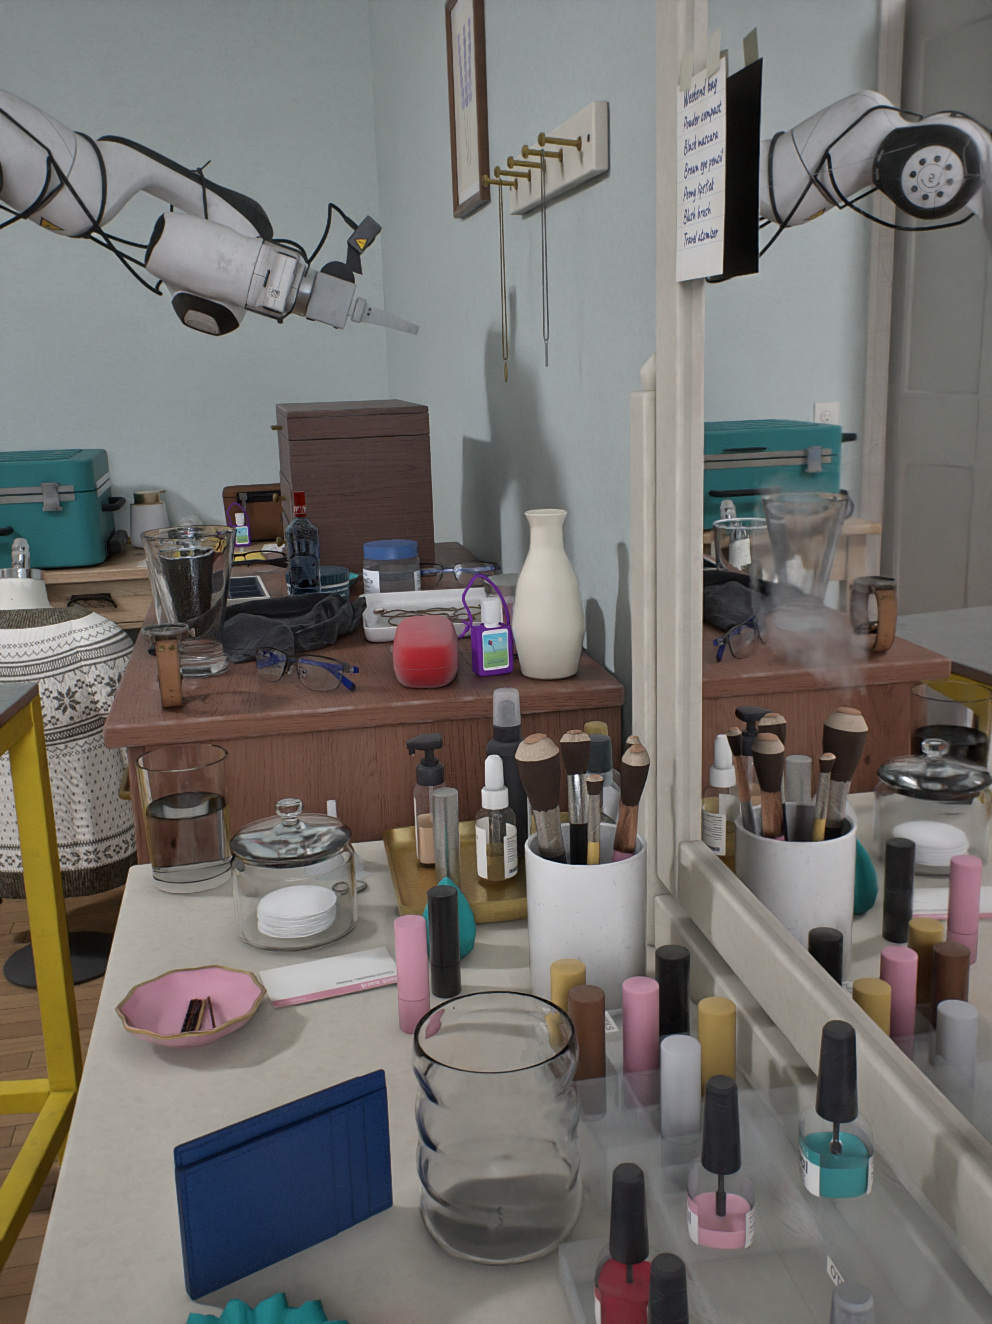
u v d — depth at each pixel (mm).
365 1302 581
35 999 2454
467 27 1788
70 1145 705
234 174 3023
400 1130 706
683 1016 737
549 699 1215
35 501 2657
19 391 3040
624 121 1142
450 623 1322
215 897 1018
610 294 1224
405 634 1276
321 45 2997
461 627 1438
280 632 1376
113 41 2914
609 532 1289
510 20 1558
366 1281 594
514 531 1766
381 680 1269
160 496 3154
